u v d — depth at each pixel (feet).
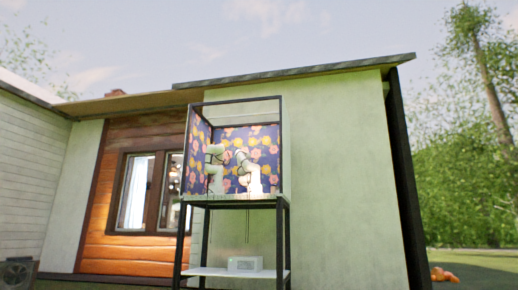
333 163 9.628
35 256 13.069
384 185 9.010
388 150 9.314
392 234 8.527
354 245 8.689
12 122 12.411
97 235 12.894
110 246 12.577
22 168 12.718
